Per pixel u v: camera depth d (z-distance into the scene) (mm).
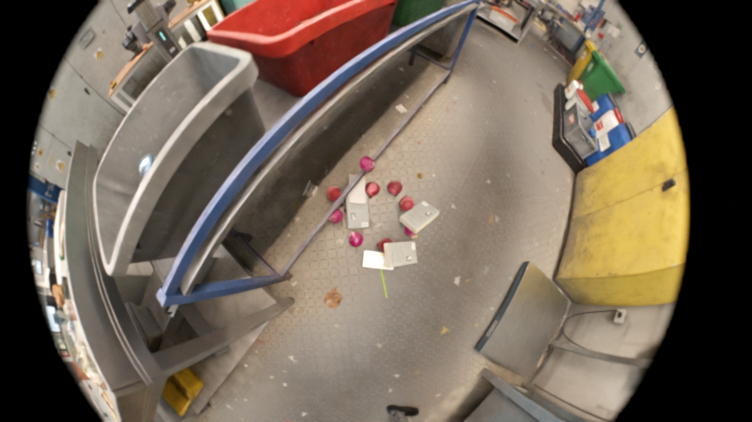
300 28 207
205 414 676
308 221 1046
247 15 286
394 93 1252
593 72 751
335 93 377
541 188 1080
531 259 966
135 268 770
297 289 962
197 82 312
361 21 301
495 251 989
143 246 194
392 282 967
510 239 1003
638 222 292
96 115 734
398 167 1113
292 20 388
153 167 158
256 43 210
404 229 991
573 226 905
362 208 1022
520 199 1062
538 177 1100
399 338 894
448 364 841
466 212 1047
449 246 1004
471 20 713
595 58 616
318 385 824
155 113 261
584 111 871
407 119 1026
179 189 228
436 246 1006
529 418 293
